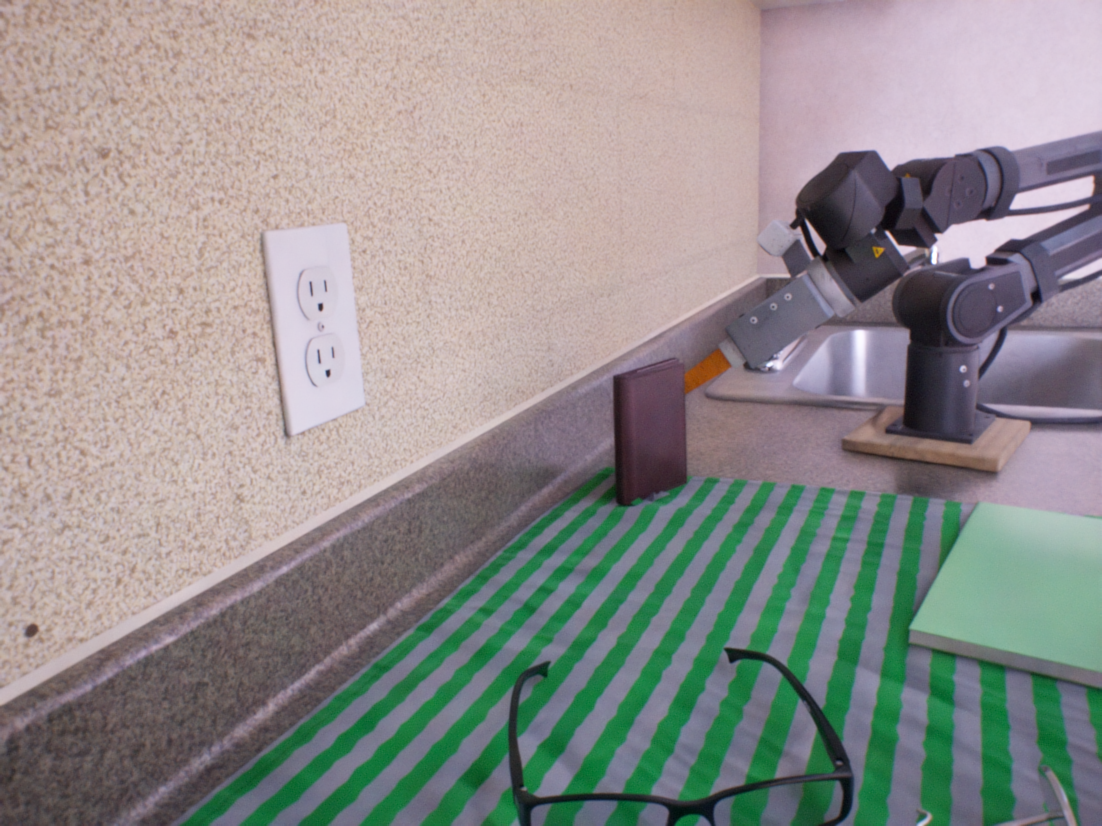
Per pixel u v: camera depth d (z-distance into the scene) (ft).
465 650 1.733
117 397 1.313
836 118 4.948
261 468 1.599
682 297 3.942
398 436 1.988
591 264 2.954
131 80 1.300
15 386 1.170
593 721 1.490
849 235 2.542
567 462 2.707
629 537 2.235
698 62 3.930
